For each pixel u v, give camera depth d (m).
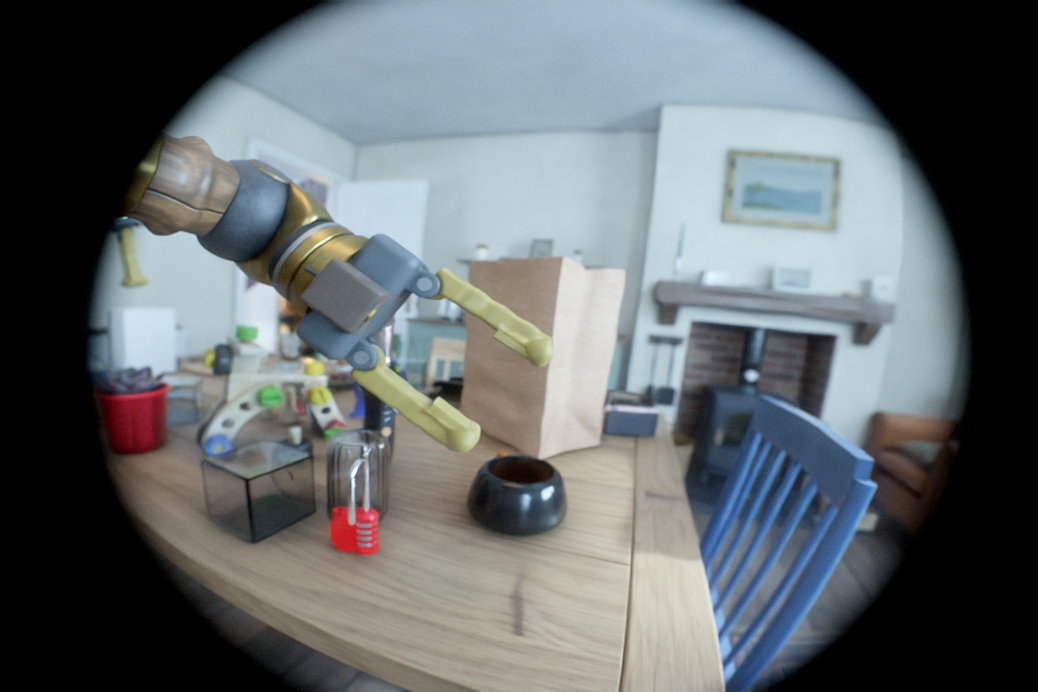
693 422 2.538
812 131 1.860
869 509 1.686
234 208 0.200
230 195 0.194
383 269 0.219
